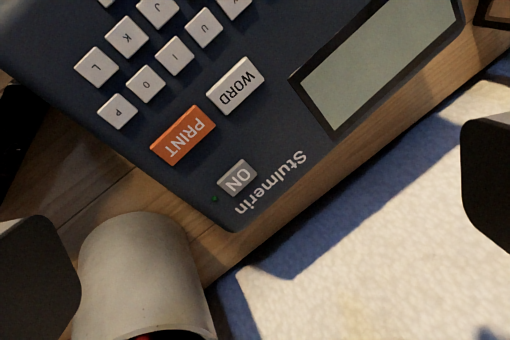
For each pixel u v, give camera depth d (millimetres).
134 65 132
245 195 182
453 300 196
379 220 255
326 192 300
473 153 61
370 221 258
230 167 170
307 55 157
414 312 203
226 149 165
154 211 232
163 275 180
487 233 62
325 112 174
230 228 191
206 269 275
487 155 57
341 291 235
